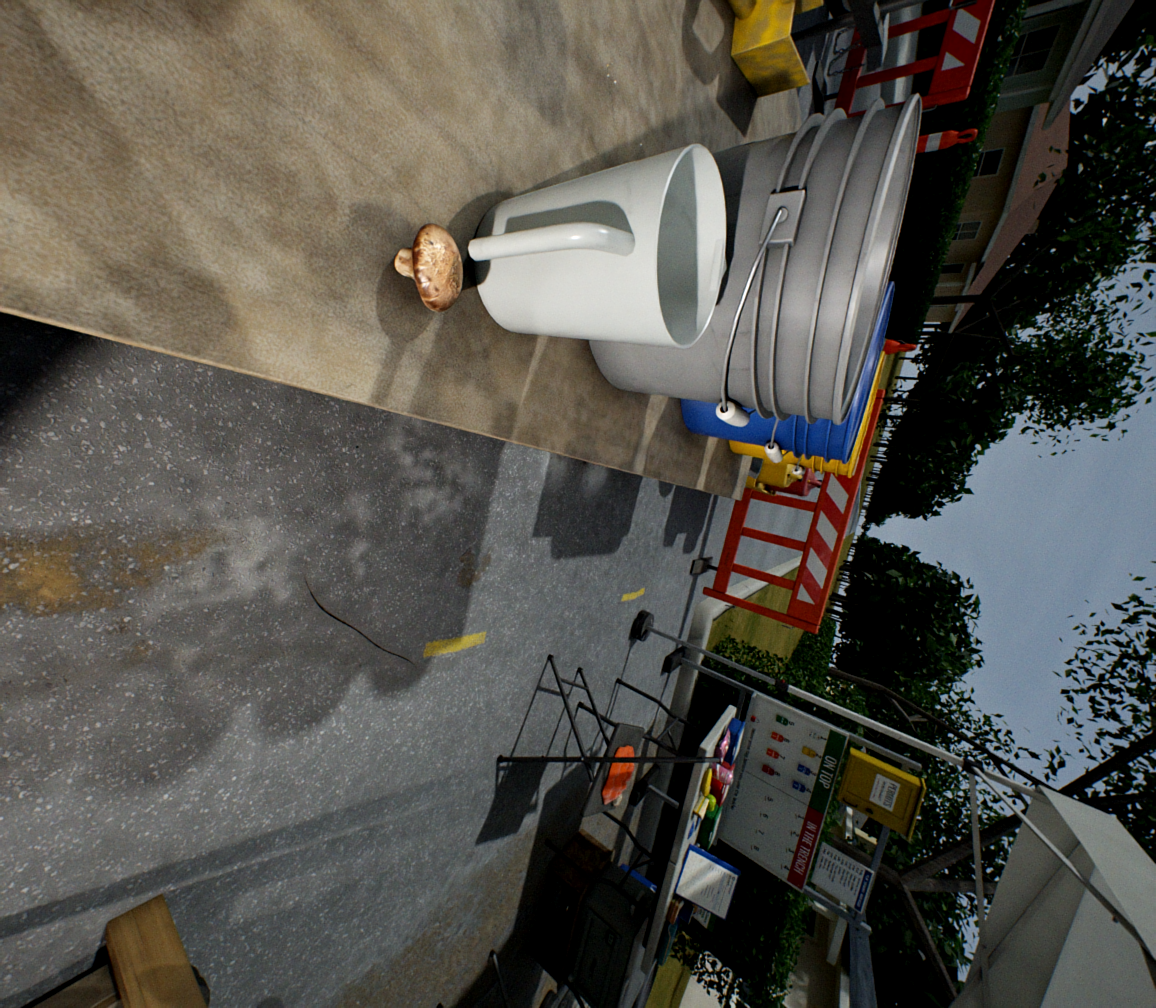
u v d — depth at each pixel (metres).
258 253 0.218
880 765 3.003
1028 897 1.962
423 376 0.309
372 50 0.238
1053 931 1.909
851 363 0.482
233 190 0.205
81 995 0.828
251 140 0.206
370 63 0.239
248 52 0.198
